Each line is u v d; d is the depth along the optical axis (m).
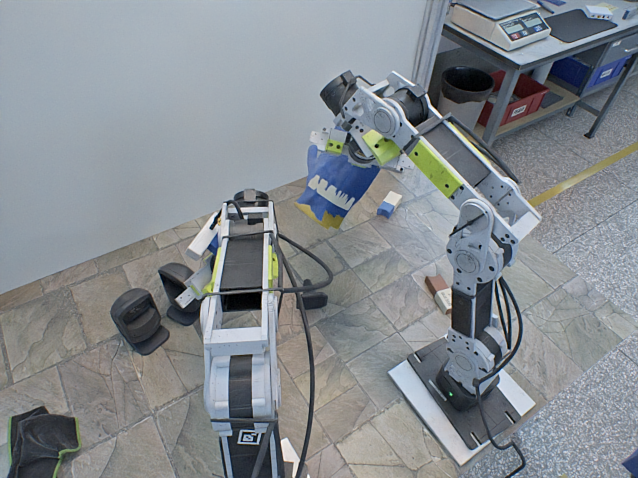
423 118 0.639
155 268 1.073
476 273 0.644
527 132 2.834
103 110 0.865
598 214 2.352
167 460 0.792
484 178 0.625
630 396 1.682
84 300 1.004
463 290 0.694
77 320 0.969
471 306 0.698
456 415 0.850
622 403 1.662
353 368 0.926
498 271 0.630
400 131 0.623
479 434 0.828
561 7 2.203
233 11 0.880
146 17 0.799
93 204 0.987
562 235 2.235
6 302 0.991
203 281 0.775
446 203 1.278
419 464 0.807
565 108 2.777
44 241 0.979
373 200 1.271
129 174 0.989
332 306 1.025
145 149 0.970
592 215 2.344
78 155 0.895
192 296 0.774
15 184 0.863
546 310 1.046
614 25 2.072
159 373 0.898
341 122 0.709
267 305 0.488
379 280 1.082
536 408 0.887
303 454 0.572
